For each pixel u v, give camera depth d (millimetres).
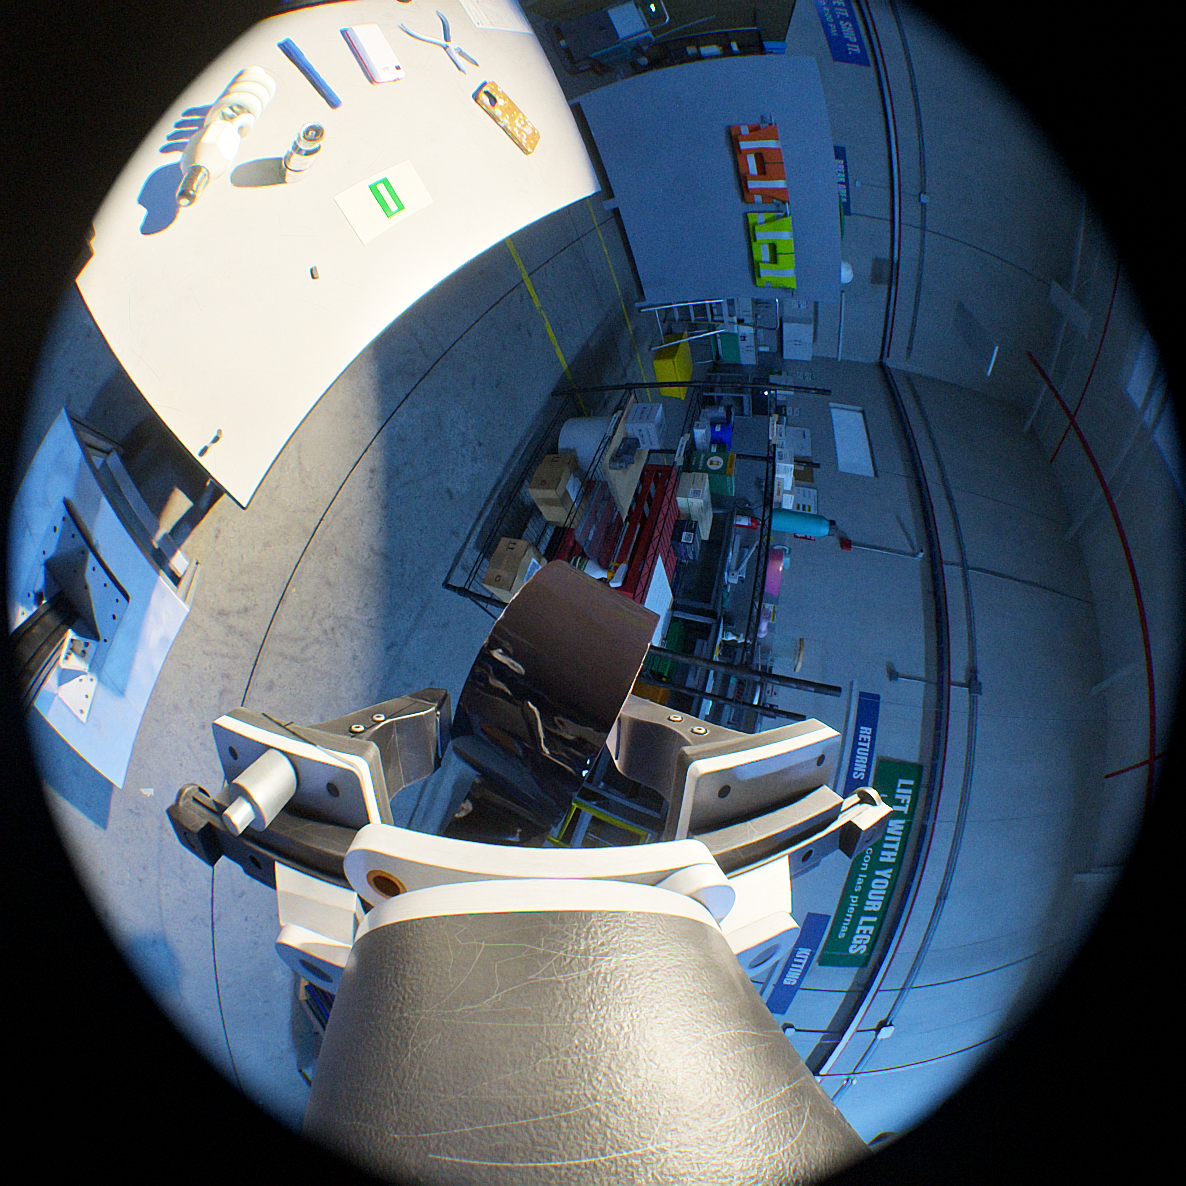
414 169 213
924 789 1998
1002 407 3165
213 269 85
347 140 126
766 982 1396
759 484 4509
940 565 2806
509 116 269
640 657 111
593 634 113
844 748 2192
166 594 234
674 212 1802
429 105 172
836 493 3991
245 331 140
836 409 4772
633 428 1572
